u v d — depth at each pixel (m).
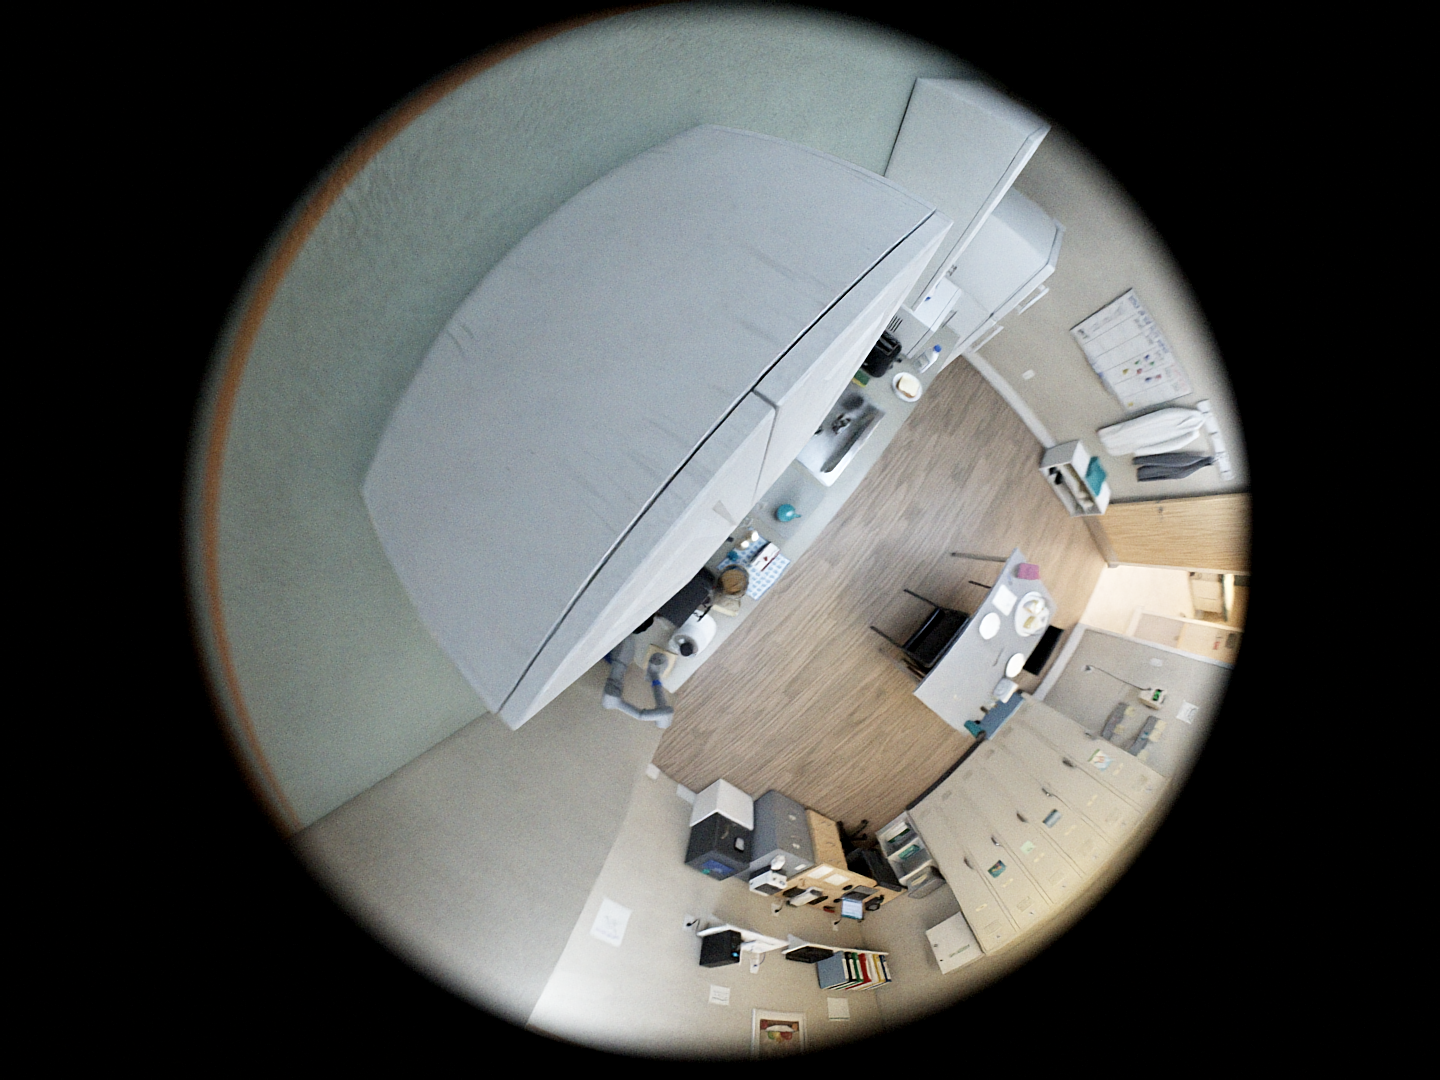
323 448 0.137
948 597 2.131
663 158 0.165
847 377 0.413
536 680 0.168
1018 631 1.367
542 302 0.170
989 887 0.747
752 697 2.293
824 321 0.152
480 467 0.172
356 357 0.126
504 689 0.168
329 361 0.105
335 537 0.186
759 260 0.154
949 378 2.142
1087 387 1.199
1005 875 0.736
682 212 0.161
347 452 0.164
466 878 0.387
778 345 0.152
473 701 0.842
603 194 0.170
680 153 0.164
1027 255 0.600
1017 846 0.859
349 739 0.286
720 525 0.480
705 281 0.157
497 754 0.912
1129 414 0.945
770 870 1.480
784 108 0.175
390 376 0.167
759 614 2.301
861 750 2.176
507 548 0.168
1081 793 0.736
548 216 0.176
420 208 0.087
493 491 0.170
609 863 1.233
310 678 0.183
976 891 0.795
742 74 0.110
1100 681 1.291
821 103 0.178
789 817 1.959
